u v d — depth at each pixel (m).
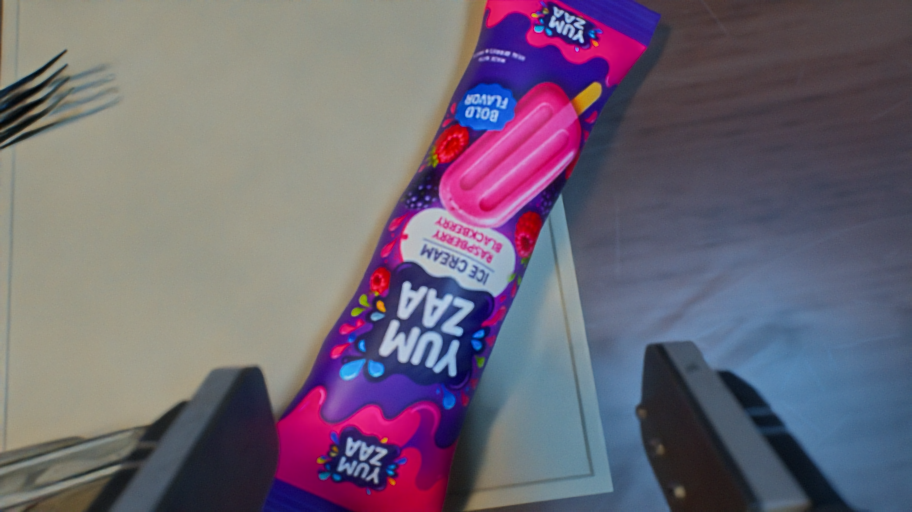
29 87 0.212
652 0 0.213
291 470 0.158
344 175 0.201
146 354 0.191
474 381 0.164
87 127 0.208
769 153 0.200
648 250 0.194
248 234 0.198
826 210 0.195
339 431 0.153
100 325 0.193
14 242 0.200
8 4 0.220
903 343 0.186
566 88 0.174
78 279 0.197
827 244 0.193
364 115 0.206
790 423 0.182
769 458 0.068
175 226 0.200
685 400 0.079
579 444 0.181
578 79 0.177
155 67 0.212
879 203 0.195
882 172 0.197
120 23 0.216
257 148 0.204
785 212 0.195
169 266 0.197
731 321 0.189
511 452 0.181
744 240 0.194
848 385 0.184
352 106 0.207
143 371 0.190
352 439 0.154
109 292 0.196
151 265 0.197
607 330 0.189
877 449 0.179
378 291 0.160
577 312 0.189
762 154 0.200
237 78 0.210
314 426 0.155
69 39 0.216
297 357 0.189
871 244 0.192
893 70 0.205
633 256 0.194
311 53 0.211
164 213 0.201
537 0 0.186
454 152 0.167
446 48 0.210
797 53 0.207
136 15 0.217
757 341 0.187
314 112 0.207
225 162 0.204
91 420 0.187
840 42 0.207
